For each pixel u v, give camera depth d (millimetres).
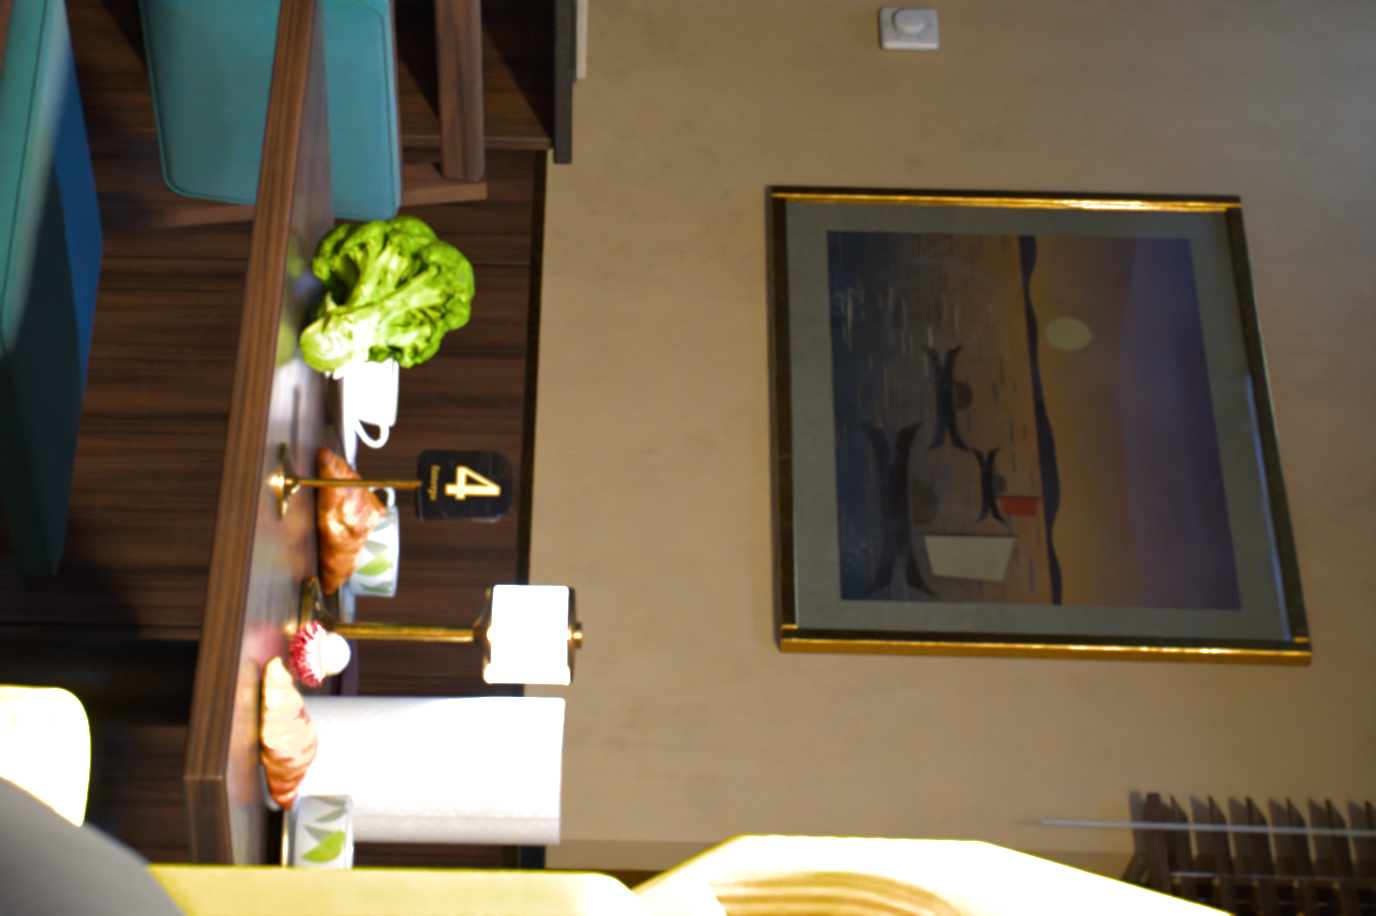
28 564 3605
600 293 4940
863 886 84
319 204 3286
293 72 3137
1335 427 4794
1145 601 4555
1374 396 4836
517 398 4777
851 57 5299
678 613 4539
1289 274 4997
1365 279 4993
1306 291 4974
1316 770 4391
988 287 4946
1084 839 4308
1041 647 4483
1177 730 4428
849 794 4346
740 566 4597
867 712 4435
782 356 4826
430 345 3173
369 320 3101
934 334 4880
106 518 4612
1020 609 4542
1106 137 5188
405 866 4240
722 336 4887
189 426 4728
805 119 5201
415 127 4672
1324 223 5071
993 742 4407
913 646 4484
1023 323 4899
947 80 5268
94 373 4792
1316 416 4807
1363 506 4696
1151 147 5175
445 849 4259
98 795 4304
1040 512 4656
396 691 4424
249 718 2755
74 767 153
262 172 3047
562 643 3175
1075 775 4375
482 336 4857
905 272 4964
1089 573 4585
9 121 3427
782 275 4936
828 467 4705
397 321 3181
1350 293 4973
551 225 5033
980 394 4803
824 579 4569
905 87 5255
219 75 3694
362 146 3756
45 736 148
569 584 4569
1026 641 4487
